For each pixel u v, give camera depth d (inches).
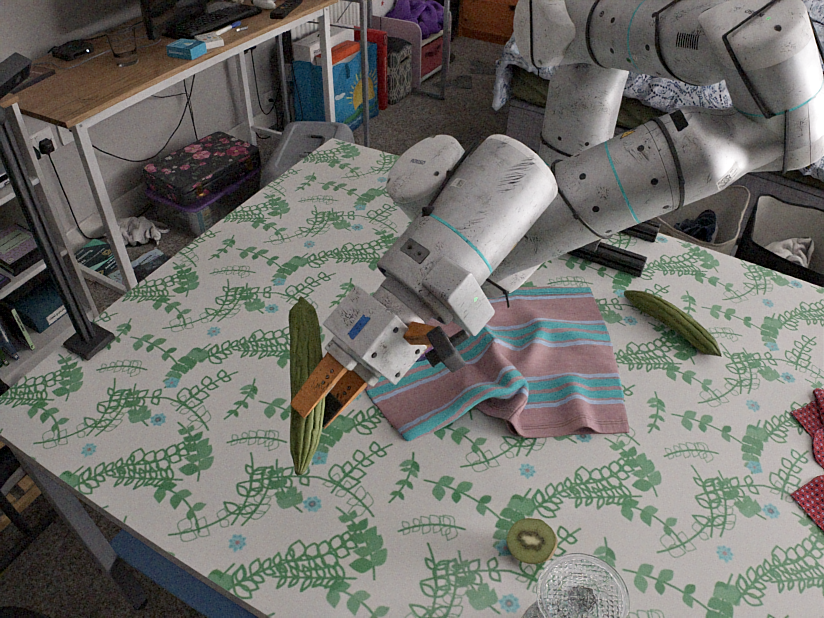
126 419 34.10
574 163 27.72
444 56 122.83
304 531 29.56
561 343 38.72
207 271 43.63
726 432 34.08
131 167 94.53
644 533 29.62
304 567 28.23
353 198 50.61
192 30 74.05
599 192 26.85
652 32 27.82
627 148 26.33
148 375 36.51
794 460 32.64
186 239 92.64
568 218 27.74
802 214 77.37
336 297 41.81
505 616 26.70
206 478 31.53
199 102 101.92
